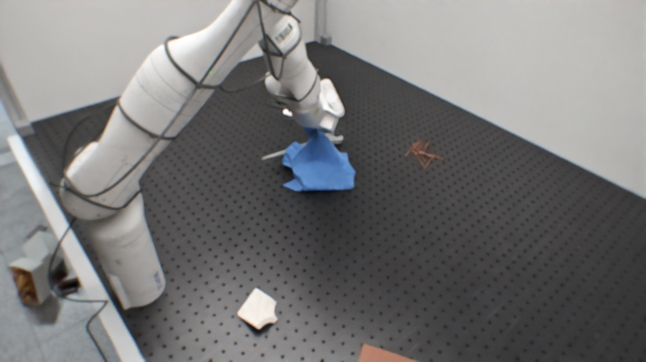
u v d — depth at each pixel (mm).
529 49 1229
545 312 858
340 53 1799
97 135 643
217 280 883
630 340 817
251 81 1568
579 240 1018
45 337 1663
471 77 1411
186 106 564
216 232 985
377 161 1224
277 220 1024
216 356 757
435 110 1465
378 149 1271
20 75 1220
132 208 731
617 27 1044
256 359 756
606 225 1062
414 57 1557
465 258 963
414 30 1509
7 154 2538
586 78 1144
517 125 1354
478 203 1104
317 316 835
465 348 790
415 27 1500
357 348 781
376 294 874
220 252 940
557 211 1094
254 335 791
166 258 921
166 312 820
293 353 768
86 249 929
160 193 1079
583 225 1058
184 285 869
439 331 815
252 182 1128
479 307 860
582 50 1124
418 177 1176
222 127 1324
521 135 1357
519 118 1339
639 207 1121
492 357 779
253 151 1235
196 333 789
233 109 1410
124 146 585
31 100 1272
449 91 1500
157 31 1416
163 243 953
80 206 631
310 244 970
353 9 1691
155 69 536
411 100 1512
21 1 1134
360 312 839
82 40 1281
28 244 1917
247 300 826
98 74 1362
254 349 770
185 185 1107
